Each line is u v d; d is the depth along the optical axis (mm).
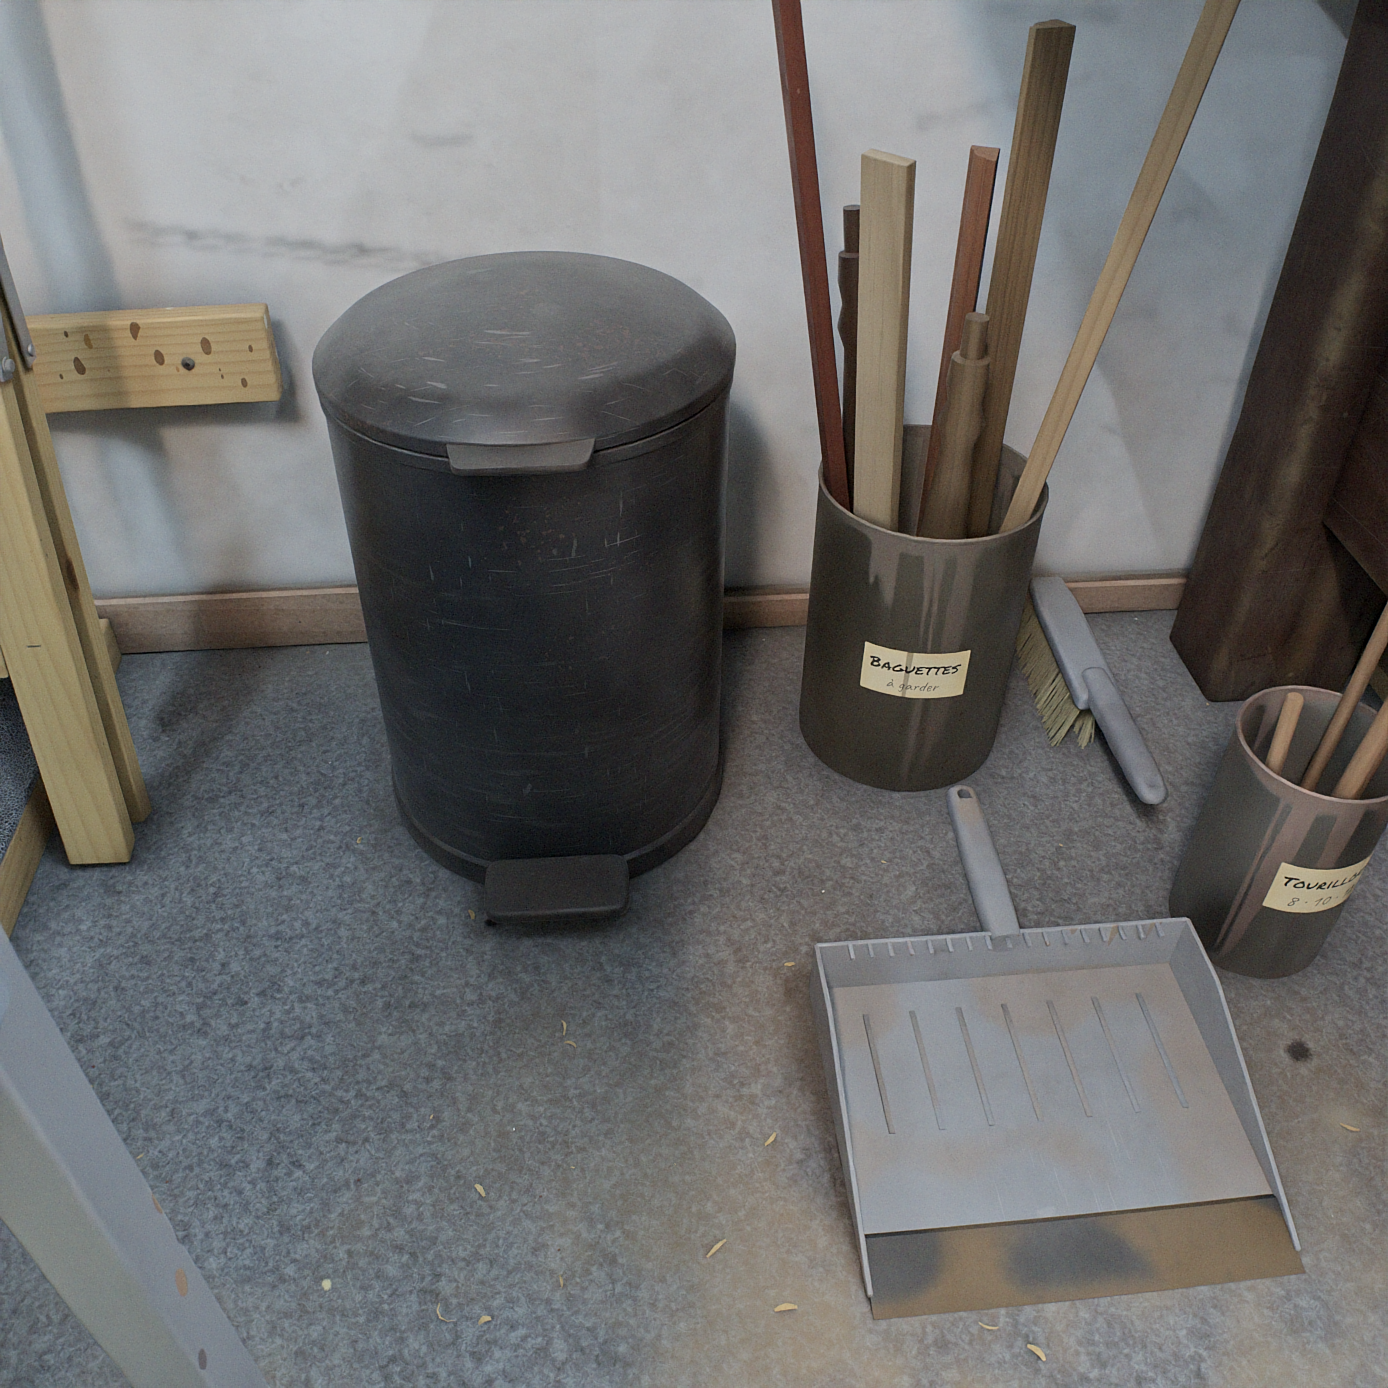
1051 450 798
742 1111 743
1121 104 853
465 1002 801
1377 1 743
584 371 662
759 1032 786
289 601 1051
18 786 873
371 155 835
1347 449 881
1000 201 892
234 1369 406
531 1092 751
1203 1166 709
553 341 675
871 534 821
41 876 877
